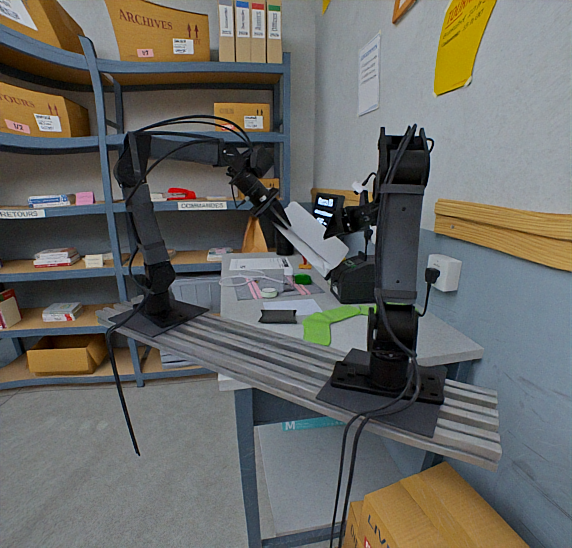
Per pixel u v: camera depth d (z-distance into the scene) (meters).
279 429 1.354
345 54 1.454
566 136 0.539
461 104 0.760
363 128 1.353
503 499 0.709
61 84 1.695
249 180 0.866
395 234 0.515
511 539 0.583
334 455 1.217
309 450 1.244
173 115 1.891
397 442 1.212
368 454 1.217
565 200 0.536
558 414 0.573
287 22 1.826
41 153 1.777
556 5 0.593
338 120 1.635
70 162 1.853
